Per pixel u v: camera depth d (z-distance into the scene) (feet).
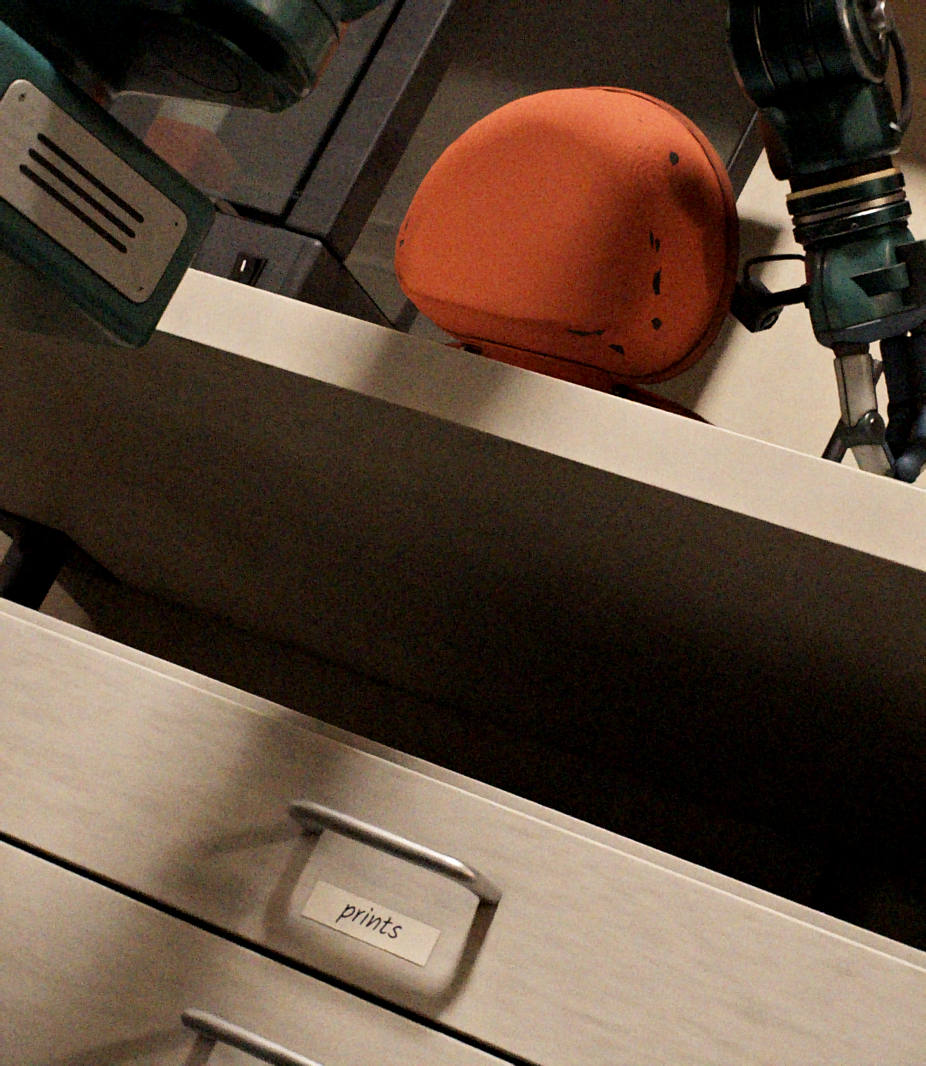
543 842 4.490
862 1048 4.178
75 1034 4.627
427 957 4.473
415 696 6.783
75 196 4.257
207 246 5.422
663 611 5.114
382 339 4.784
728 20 4.852
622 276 4.956
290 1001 4.522
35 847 4.805
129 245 4.334
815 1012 4.225
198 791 4.741
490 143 5.161
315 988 4.517
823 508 4.373
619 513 4.693
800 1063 4.200
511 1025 4.378
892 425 4.982
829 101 4.811
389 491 5.216
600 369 5.093
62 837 4.793
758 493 4.421
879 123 4.823
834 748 5.445
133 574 6.982
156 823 4.743
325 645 6.715
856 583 4.461
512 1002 4.394
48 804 4.830
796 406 6.766
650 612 5.159
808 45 4.789
